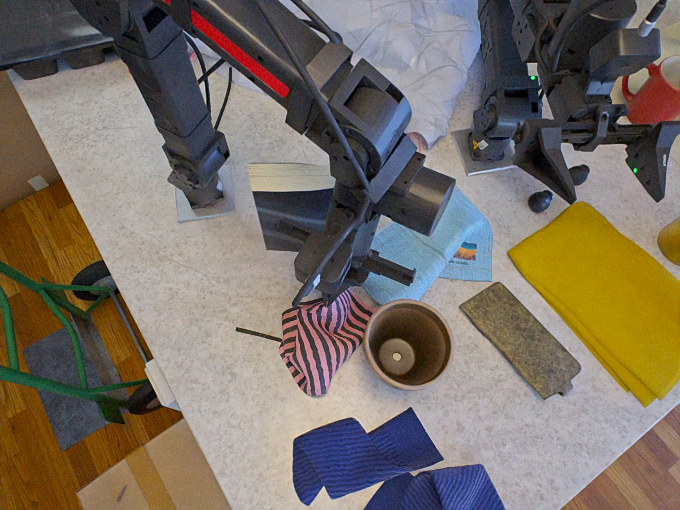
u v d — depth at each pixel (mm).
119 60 865
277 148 797
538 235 733
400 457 601
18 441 1424
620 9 461
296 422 618
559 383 626
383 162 393
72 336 1252
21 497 1364
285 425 616
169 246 716
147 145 790
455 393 641
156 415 1468
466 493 573
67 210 1750
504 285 704
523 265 713
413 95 779
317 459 585
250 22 354
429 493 582
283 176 568
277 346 659
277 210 603
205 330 664
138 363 1531
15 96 1452
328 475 579
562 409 637
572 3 474
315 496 573
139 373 1518
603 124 478
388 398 635
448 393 641
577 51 490
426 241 723
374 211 467
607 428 629
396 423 618
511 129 681
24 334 1557
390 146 392
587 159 810
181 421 1169
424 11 811
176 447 1143
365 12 779
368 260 521
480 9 732
